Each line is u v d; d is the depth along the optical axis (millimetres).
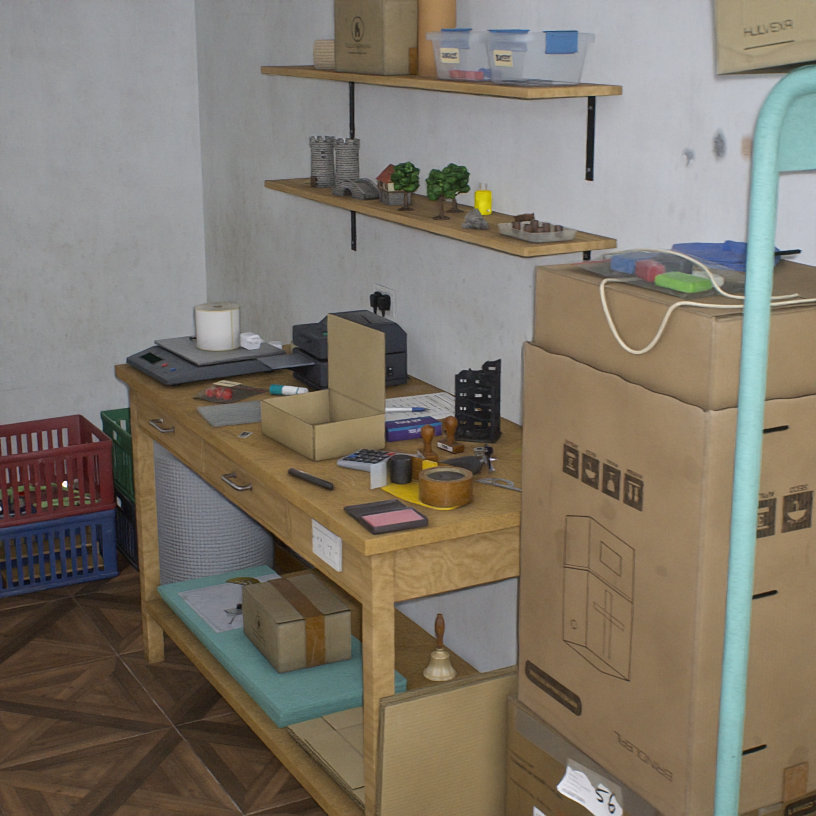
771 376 2034
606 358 2204
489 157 3257
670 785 2171
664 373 2080
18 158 4622
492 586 3500
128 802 3313
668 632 2127
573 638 2366
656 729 2187
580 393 2260
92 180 4752
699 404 2014
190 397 3510
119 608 4387
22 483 4756
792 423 2056
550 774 2500
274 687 3350
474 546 2728
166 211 4898
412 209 3283
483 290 3357
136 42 4715
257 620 3518
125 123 4760
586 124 2911
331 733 3173
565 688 2412
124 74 4721
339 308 4075
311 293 4235
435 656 3493
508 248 2819
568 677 2399
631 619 2212
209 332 3713
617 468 2190
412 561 2668
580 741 2390
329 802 2954
